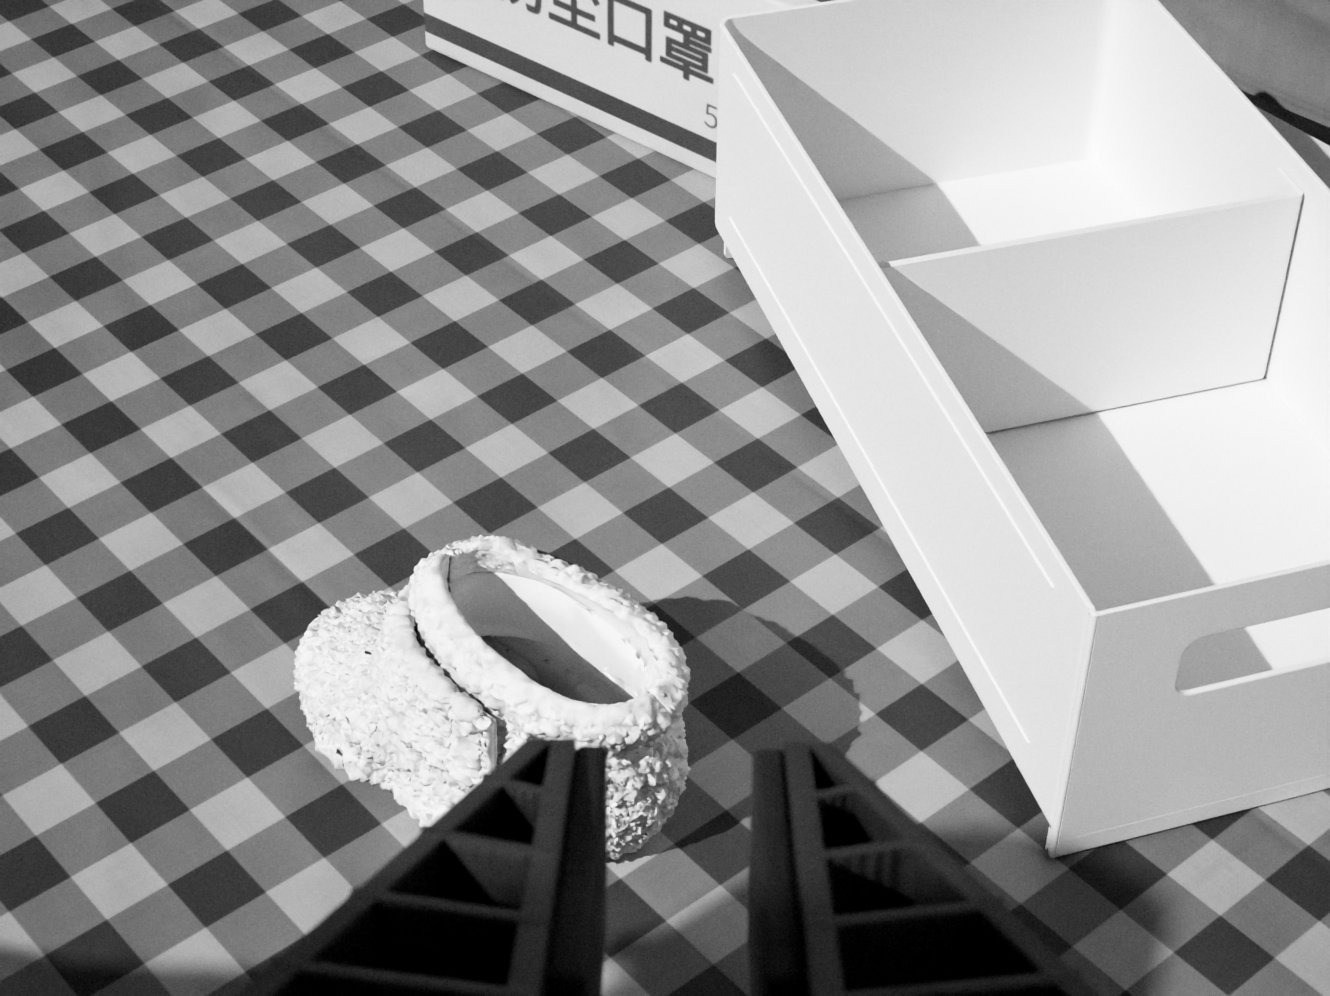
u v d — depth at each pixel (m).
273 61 0.958
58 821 0.657
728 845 0.655
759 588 0.731
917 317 0.728
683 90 0.881
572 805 0.145
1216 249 0.747
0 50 0.963
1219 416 0.779
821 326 0.758
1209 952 0.629
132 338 0.820
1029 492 0.749
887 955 0.127
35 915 0.632
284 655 0.707
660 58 0.880
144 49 0.964
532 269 0.853
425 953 0.127
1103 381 0.770
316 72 0.952
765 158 0.781
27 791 0.665
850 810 0.146
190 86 0.943
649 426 0.788
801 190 0.750
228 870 0.645
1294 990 0.619
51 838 0.653
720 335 0.826
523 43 0.925
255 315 0.831
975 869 0.649
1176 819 0.657
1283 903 0.641
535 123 0.925
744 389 0.804
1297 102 0.938
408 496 0.761
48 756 0.675
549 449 0.779
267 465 0.771
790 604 0.726
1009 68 0.854
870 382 0.722
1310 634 0.703
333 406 0.794
